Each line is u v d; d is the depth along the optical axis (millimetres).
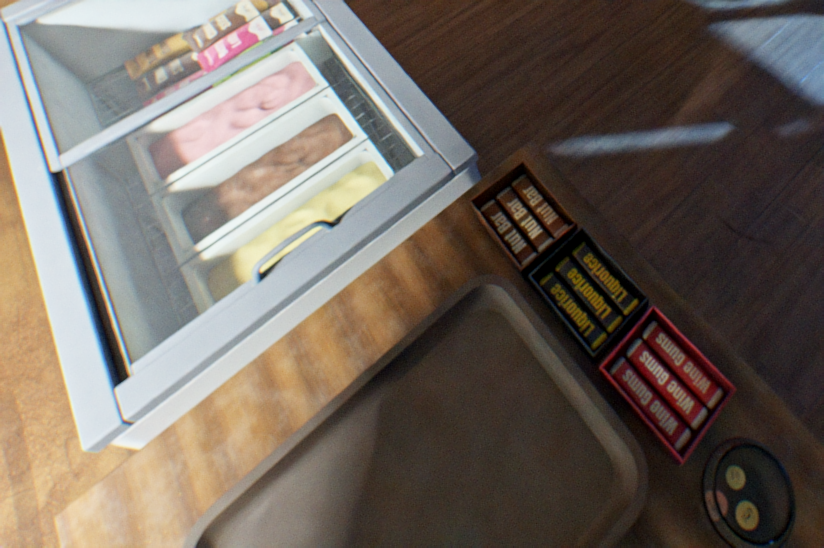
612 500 640
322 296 921
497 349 744
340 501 648
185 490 679
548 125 2037
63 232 932
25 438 1473
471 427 689
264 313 843
